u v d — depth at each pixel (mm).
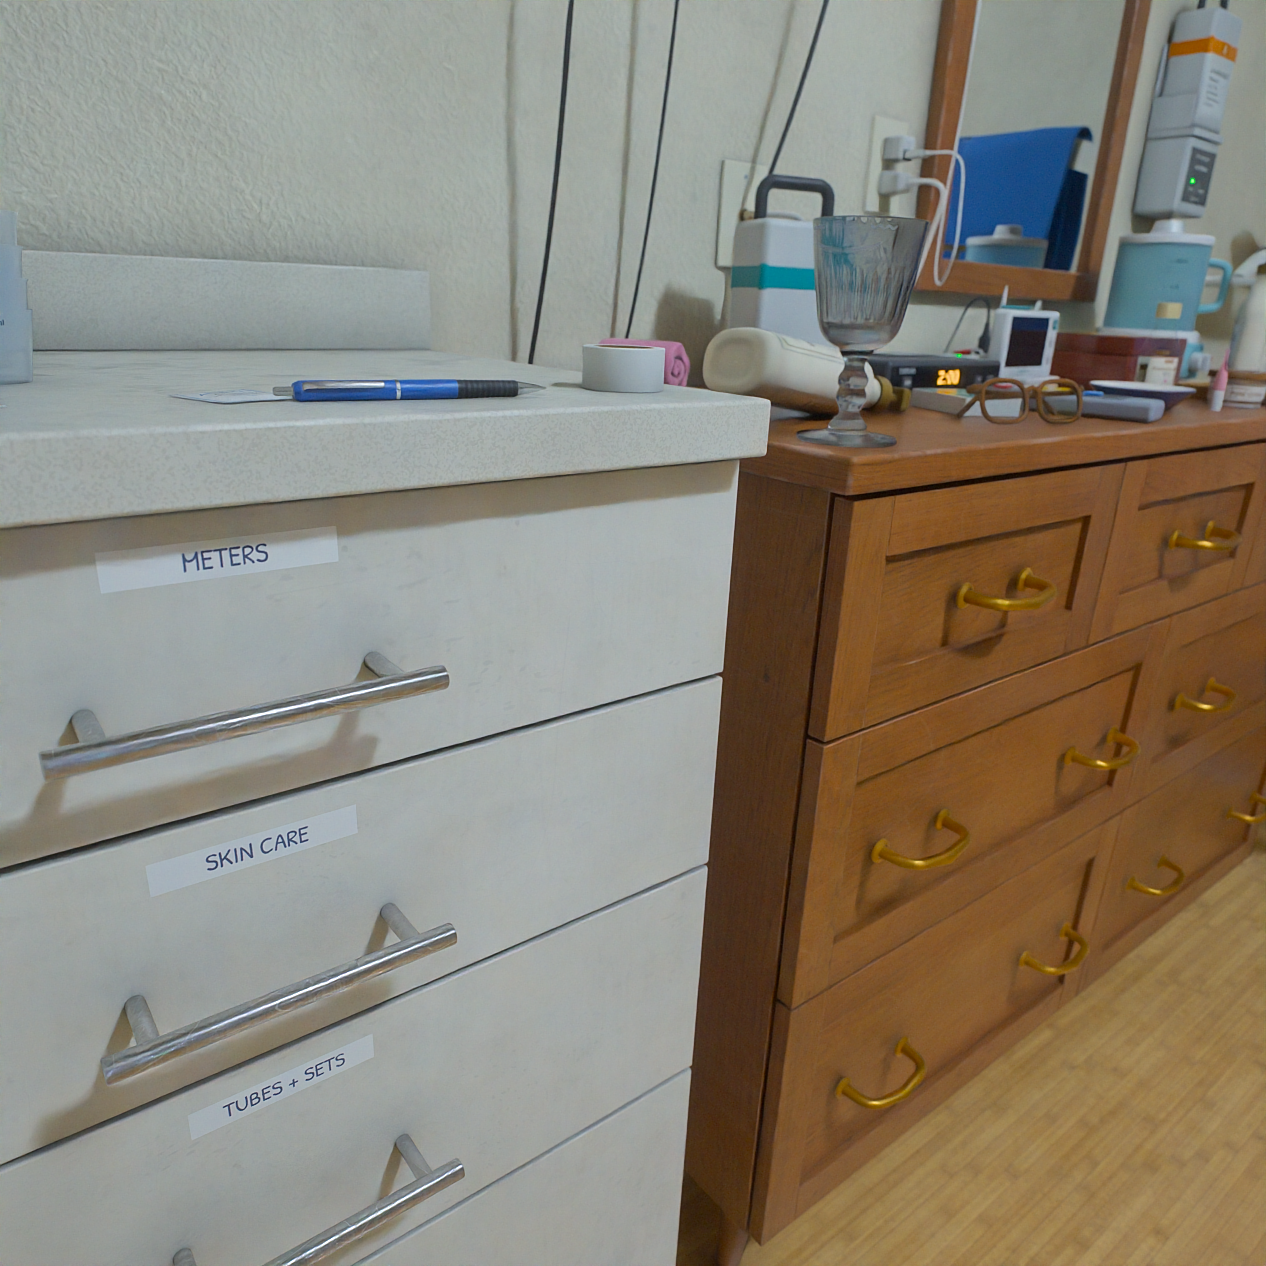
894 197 1242
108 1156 455
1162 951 1496
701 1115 917
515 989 595
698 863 672
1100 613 926
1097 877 1141
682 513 562
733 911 818
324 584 437
